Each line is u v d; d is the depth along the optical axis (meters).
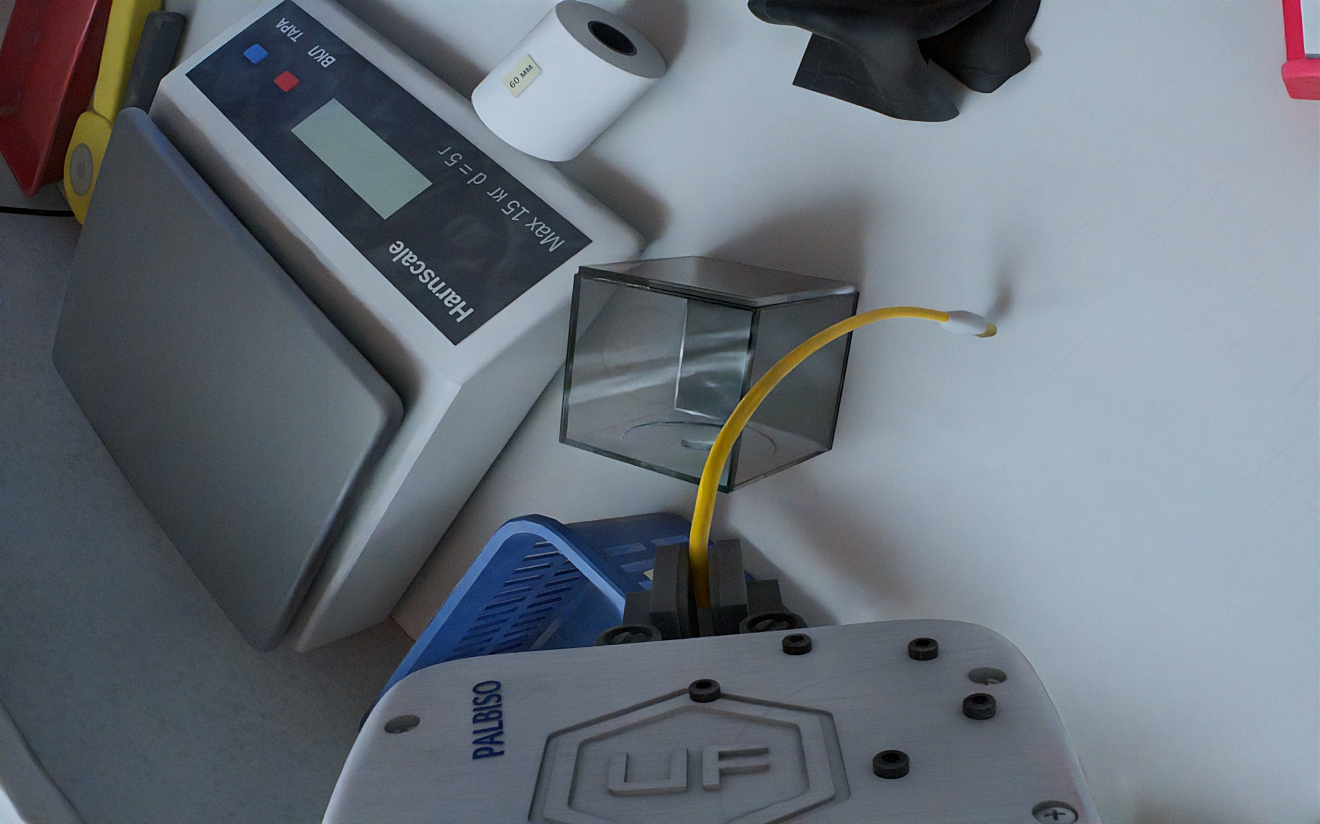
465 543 0.568
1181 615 0.353
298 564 0.484
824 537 0.436
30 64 0.795
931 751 0.122
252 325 0.461
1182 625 0.353
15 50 0.775
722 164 0.423
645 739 0.134
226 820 0.490
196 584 0.610
